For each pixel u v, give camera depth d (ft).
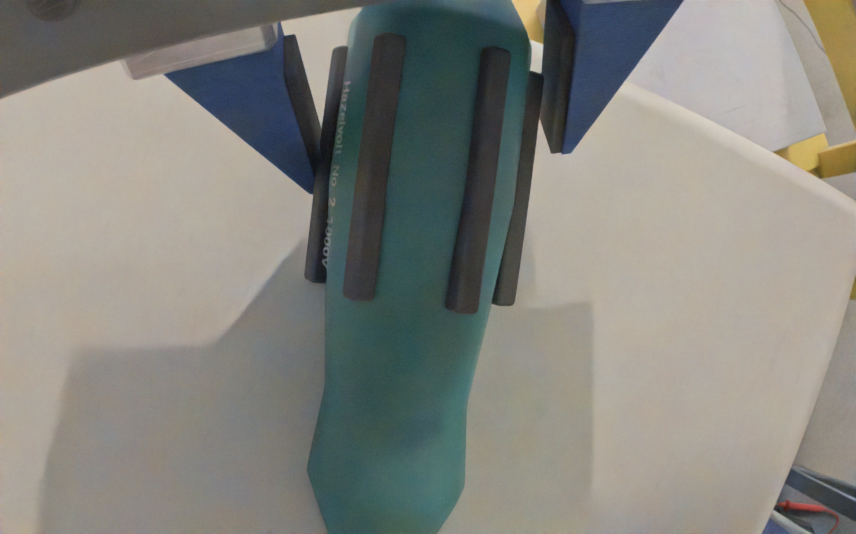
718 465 0.478
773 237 0.479
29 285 0.460
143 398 0.464
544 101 0.407
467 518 0.472
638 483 0.476
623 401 0.475
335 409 0.386
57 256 0.461
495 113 0.344
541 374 0.473
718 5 2.472
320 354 0.468
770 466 0.480
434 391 0.372
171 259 0.464
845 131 3.340
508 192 0.372
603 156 0.474
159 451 0.464
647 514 0.476
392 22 0.344
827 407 3.341
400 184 0.348
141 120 0.463
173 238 0.464
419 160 0.345
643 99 0.478
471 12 0.341
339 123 0.368
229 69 0.318
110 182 0.462
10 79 0.223
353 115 0.362
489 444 0.472
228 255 0.466
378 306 0.361
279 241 0.467
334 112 0.386
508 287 0.400
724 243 0.478
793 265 0.480
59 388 0.461
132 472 0.463
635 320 0.475
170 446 0.464
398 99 0.345
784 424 0.480
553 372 0.473
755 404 0.479
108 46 0.223
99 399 0.462
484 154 0.344
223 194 0.465
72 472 0.462
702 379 0.477
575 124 0.392
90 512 0.462
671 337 0.476
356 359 0.371
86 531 0.462
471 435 0.472
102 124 0.462
